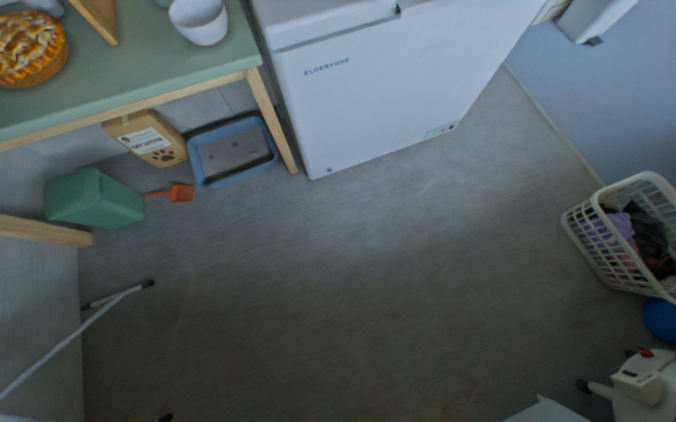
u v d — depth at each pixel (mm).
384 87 862
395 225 1277
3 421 698
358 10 577
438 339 1103
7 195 1046
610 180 1344
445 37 758
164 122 1211
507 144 1425
